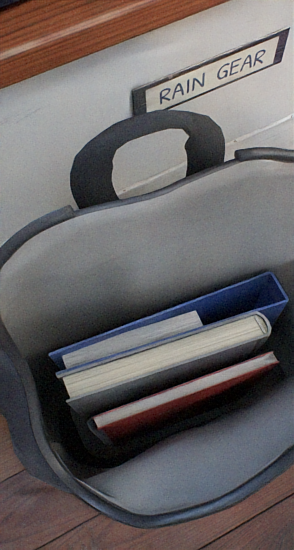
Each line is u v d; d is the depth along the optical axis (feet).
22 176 1.231
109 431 1.499
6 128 1.080
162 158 1.451
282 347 2.133
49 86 1.040
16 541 1.878
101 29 0.886
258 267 1.445
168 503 1.106
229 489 1.070
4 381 1.161
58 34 0.858
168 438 1.425
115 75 1.101
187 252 1.297
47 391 1.832
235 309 1.659
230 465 1.162
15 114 1.059
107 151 0.837
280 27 1.224
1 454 2.009
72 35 0.868
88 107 1.143
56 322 1.475
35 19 0.869
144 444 2.008
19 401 1.187
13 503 1.933
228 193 1.050
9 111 1.045
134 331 1.441
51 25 0.862
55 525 1.897
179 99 1.257
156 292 1.430
